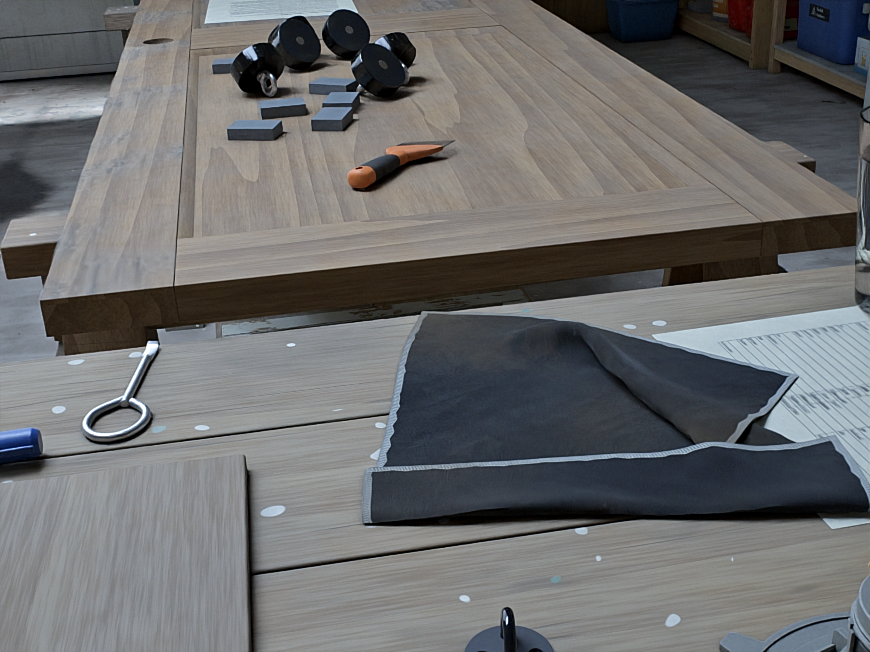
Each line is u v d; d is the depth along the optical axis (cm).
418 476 55.6
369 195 119.1
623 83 154.6
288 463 57.6
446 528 51.9
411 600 47.4
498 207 110.9
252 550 51.0
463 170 125.5
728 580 47.7
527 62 173.6
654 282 275.9
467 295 202.8
